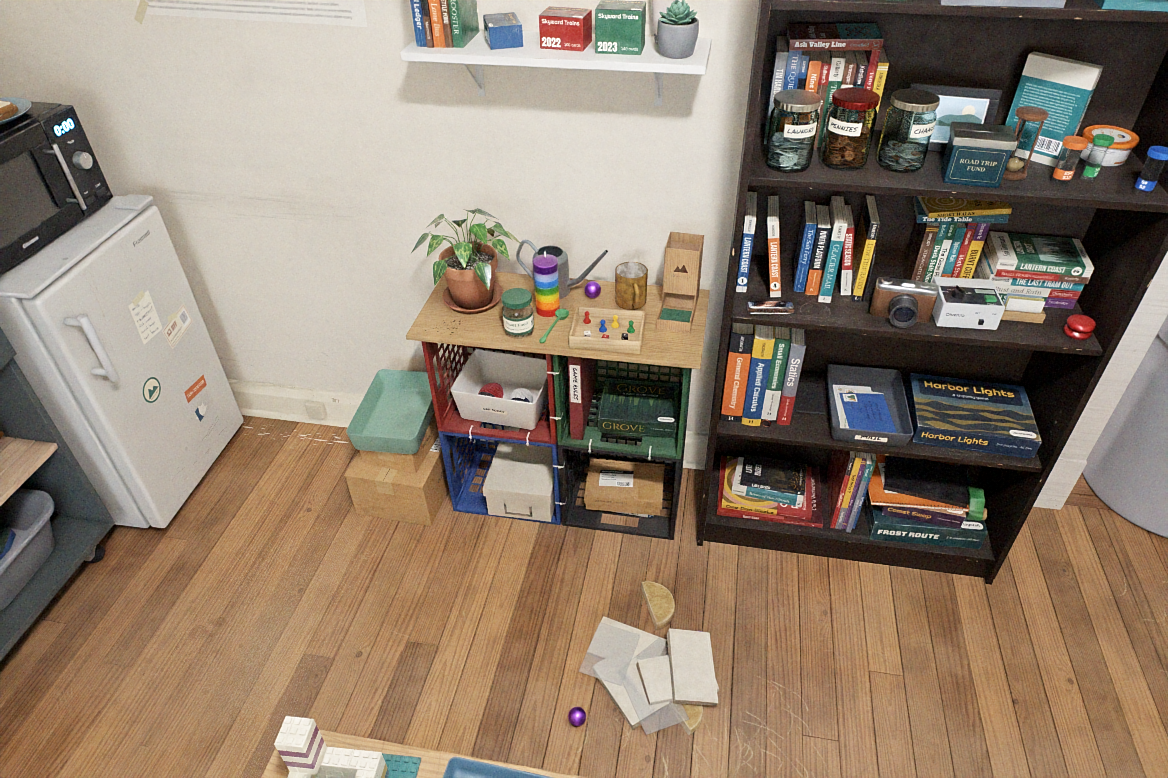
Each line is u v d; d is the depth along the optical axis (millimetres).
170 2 1849
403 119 1936
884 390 2078
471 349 2377
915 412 1928
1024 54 1561
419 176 2030
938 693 1898
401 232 2151
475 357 2231
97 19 1911
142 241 2068
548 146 1914
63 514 2183
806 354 2115
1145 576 2148
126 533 2311
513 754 1798
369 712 1880
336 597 2131
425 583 2162
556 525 2313
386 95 1904
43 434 1959
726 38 1684
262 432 2637
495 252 1939
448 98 1881
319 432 2634
